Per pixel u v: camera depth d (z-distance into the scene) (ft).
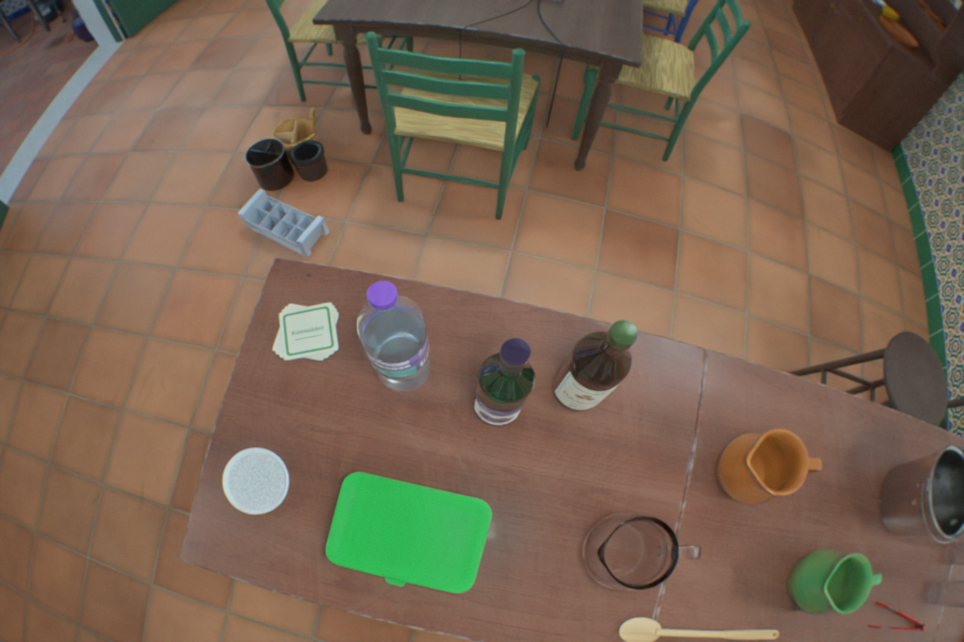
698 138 7.050
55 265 6.704
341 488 2.841
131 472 6.116
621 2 4.660
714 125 7.121
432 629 2.932
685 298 6.515
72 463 6.133
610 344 2.289
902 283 6.642
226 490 2.914
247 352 3.236
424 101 4.656
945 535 2.369
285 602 5.841
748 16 7.946
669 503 3.057
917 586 2.899
